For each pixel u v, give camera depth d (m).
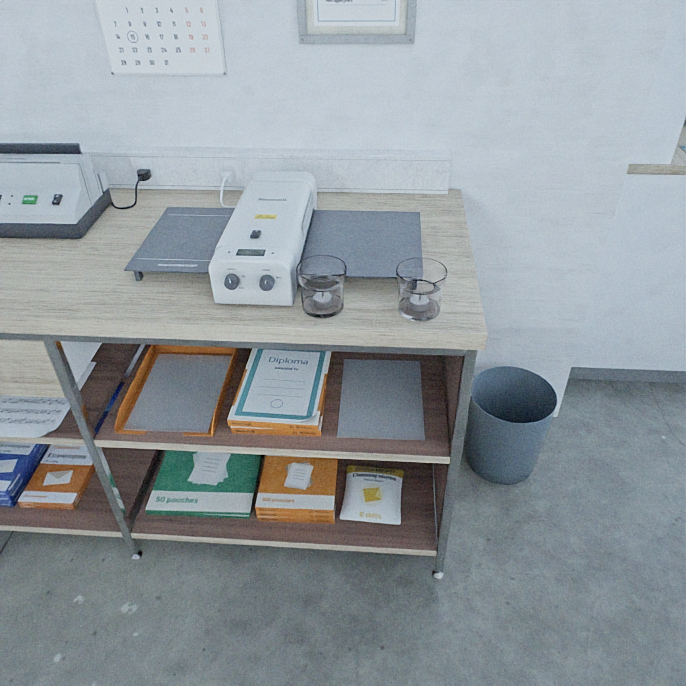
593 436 2.178
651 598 1.694
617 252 2.043
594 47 1.487
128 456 1.967
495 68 1.534
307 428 1.474
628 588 1.718
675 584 1.726
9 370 1.370
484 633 1.624
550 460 2.093
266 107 1.639
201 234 1.447
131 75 1.609
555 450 2.129
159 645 1.612
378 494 1.772
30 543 1.865
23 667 1.573
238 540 1.717
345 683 1.530
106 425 1.537
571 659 1.567
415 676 1.540
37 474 1.873
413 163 1.652
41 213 1.474
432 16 1.473
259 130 1.679
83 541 1.868
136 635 1.635
